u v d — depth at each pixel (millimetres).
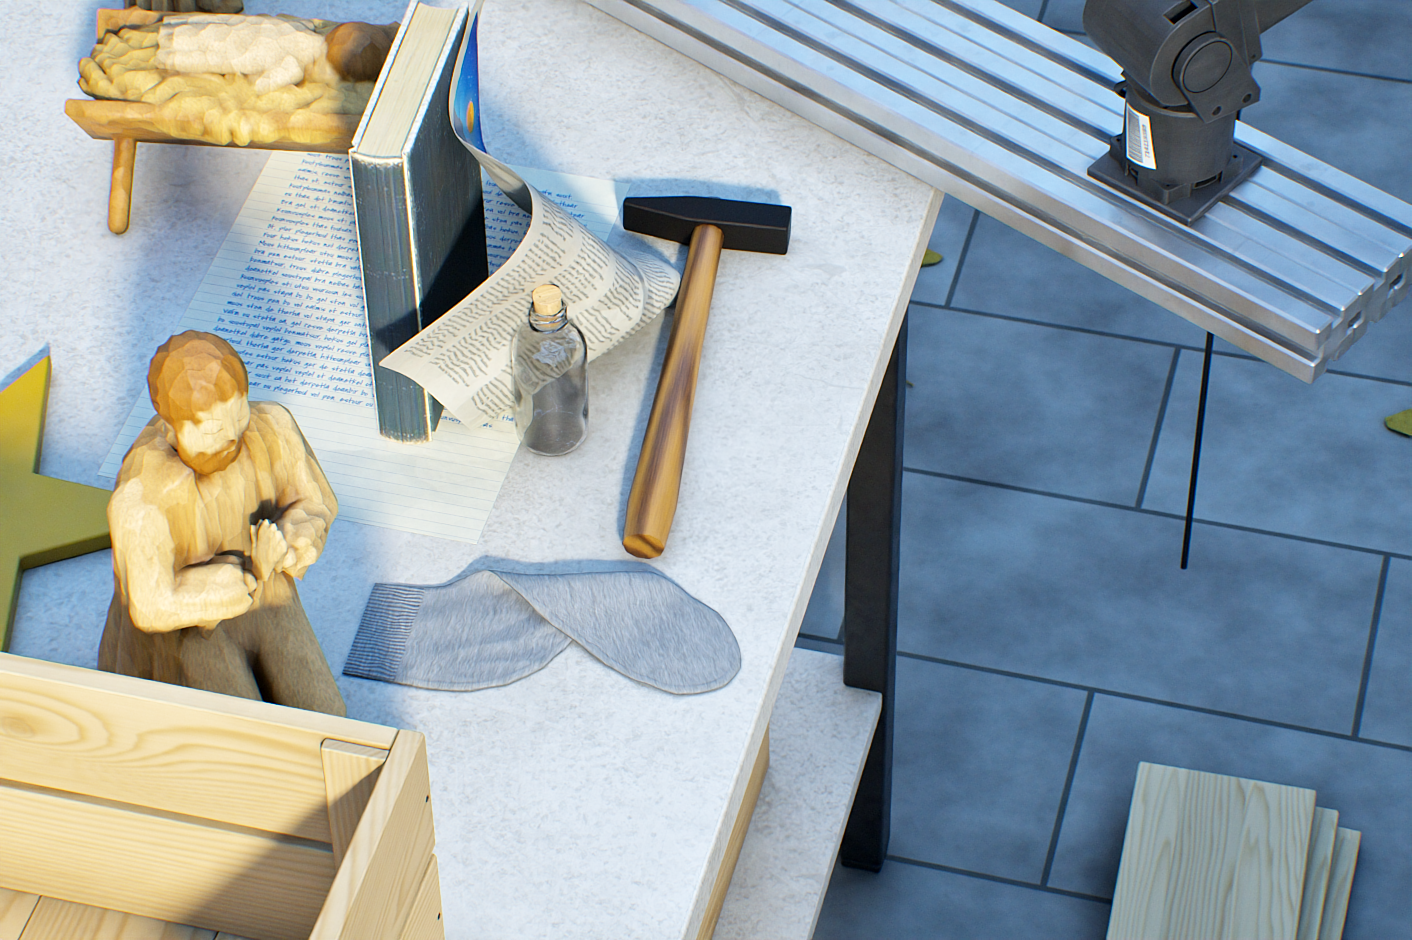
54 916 1704
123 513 1635
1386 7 3404
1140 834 2638
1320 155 3253
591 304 1920
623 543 1871
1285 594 2871
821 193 2086
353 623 1851
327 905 1506
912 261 2048
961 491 2957
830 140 2120
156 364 1608
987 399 3034
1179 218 1999
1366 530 2920
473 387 1922
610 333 1949
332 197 2089
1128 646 2834
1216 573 2888
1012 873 2675
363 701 1813
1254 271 1981
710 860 1742
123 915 1704
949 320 3104
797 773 2483
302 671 1741
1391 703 2789
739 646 1836
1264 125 3284
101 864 1682
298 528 1673
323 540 1690
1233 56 1931
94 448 1944
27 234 2069
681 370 1952
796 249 2052
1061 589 2878
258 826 1631
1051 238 2042
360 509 1909
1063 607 2864
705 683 1816
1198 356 3068
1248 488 2956
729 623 1848
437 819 1758
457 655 1831
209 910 1686
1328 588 2875
